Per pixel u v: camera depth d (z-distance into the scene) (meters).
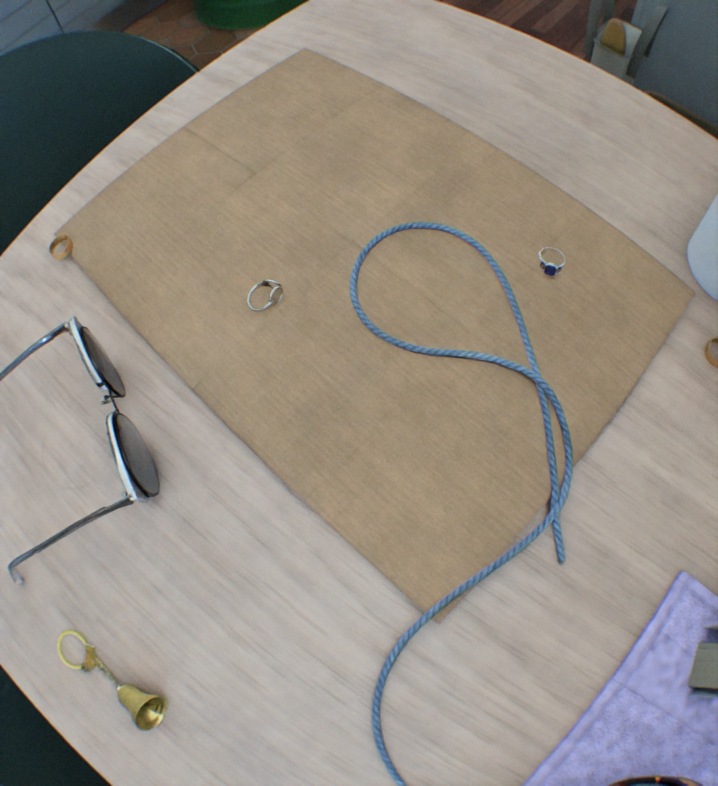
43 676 0.307
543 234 0.405
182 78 0.686
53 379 0.385
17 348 0.396
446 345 0.376
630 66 1.008
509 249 0.401
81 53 0.622
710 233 0.355
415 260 0.400
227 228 0.418
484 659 0.309
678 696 0.285
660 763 0.268
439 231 0.408
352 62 0.492
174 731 0.296
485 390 0.364
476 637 0.315
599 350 0.371
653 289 0.387
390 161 0.435
